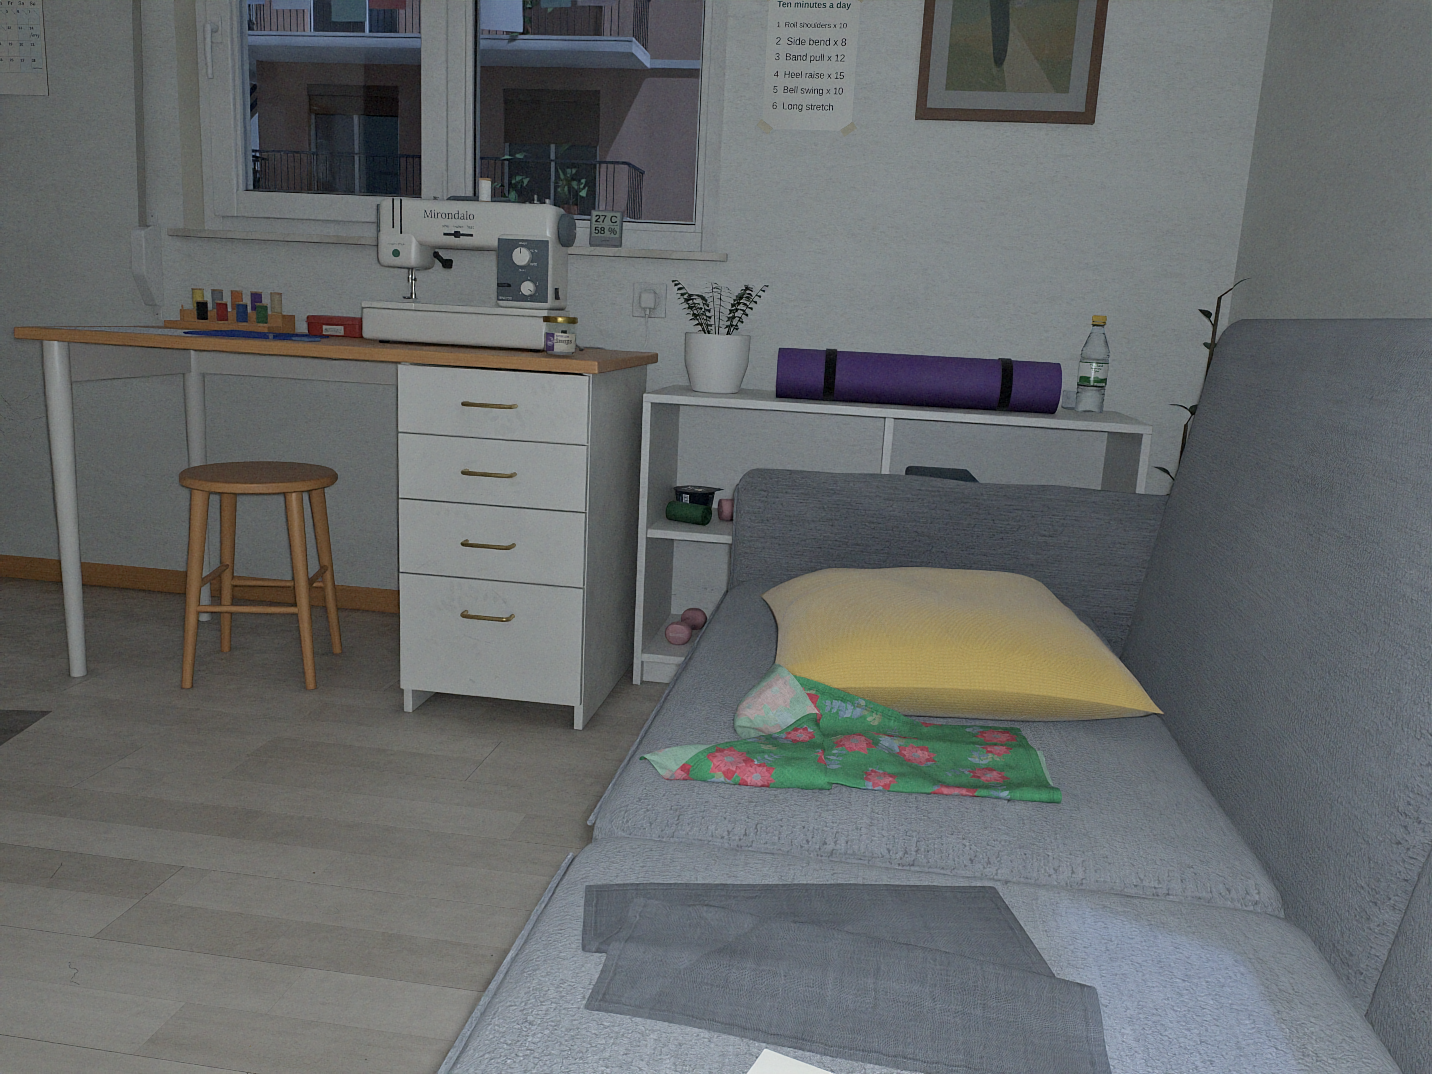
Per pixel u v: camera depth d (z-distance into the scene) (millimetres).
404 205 2275
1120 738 1130
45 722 2121
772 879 817
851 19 2527
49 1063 1203
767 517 1762
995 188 2554
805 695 1105
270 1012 1307
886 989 679
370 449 2902
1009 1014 666
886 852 896
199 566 2309
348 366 2633
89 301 2936
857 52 2540
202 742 2067
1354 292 1860
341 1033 1277
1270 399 1296
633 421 2464
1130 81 2469
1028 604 1230
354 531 2953
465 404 2071
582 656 2184
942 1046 641
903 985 682
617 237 2712
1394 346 1027
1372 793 878
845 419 2674
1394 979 791
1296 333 1284
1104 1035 658
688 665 1336
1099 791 998
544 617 2168
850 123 2571
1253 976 723
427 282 2792
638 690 2471
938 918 769
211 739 2083
